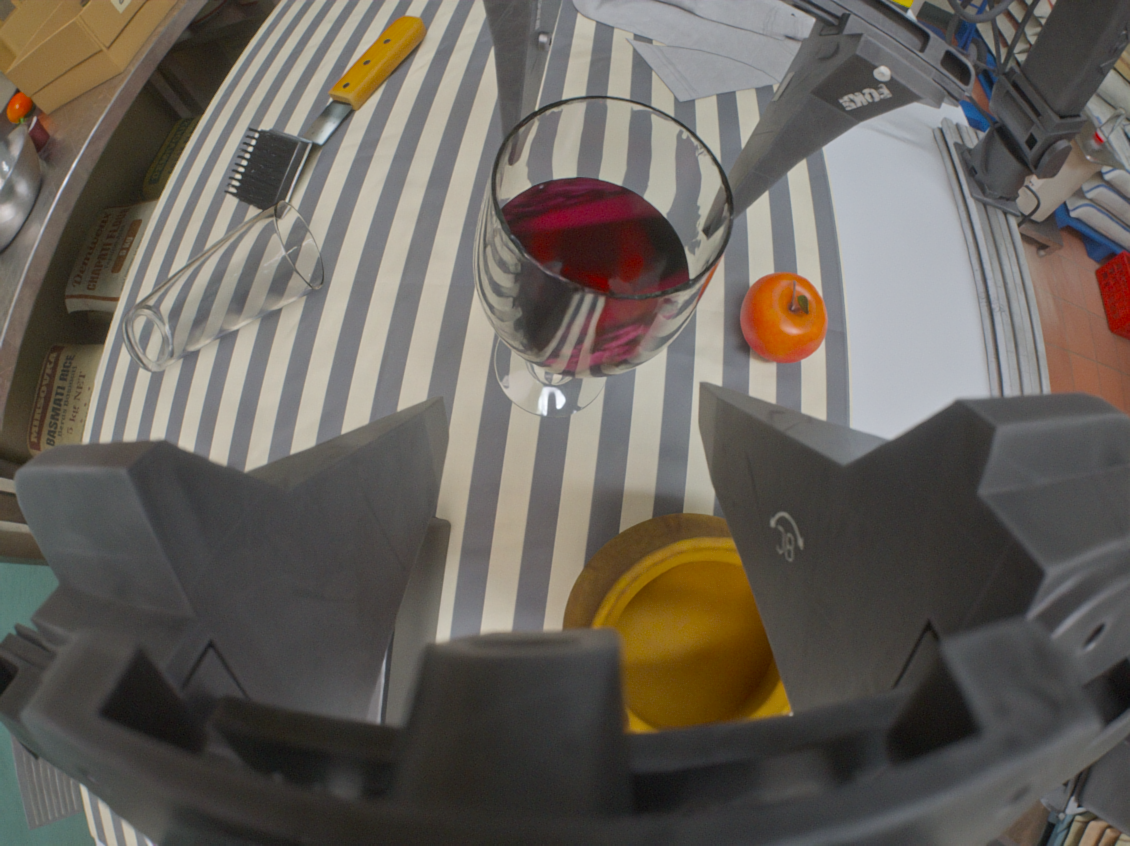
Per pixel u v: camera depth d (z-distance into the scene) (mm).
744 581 286
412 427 96
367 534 80
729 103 414
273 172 397
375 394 374
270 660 55
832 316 363
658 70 425
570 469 353
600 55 437
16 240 436
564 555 341
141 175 1066
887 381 350
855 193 387
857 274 370
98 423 391
